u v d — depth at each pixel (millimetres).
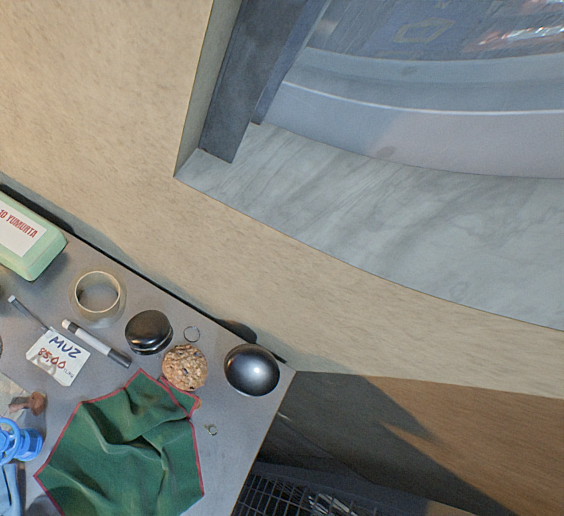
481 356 396
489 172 407
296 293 455
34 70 426
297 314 490
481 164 403
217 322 652
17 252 588
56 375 569
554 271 367
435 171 415
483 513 667
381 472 762
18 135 555
